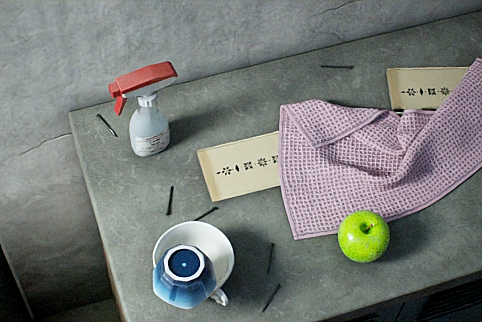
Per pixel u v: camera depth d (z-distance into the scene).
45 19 1.429
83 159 1.604
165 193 1.581
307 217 1.567
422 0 1.704
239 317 1.487
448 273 1.534
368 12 1.684
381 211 1.577
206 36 1.596
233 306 1.495
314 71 1.703
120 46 1.545
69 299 2.331
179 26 1.550
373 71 1.708
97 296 2.368
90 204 1.960
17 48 1.465
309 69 1.704
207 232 1.494
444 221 1.577
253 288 1.510
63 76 1.564
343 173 1.583
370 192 1.591
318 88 1.687
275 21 1.621
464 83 1.665
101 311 2.387
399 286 1.521
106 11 1.459
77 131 1.628
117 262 1.521
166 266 1.394
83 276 2.243
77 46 1.509
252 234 1.553
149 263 1.523
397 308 1.654
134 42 1.548
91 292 2.336
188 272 1.396
